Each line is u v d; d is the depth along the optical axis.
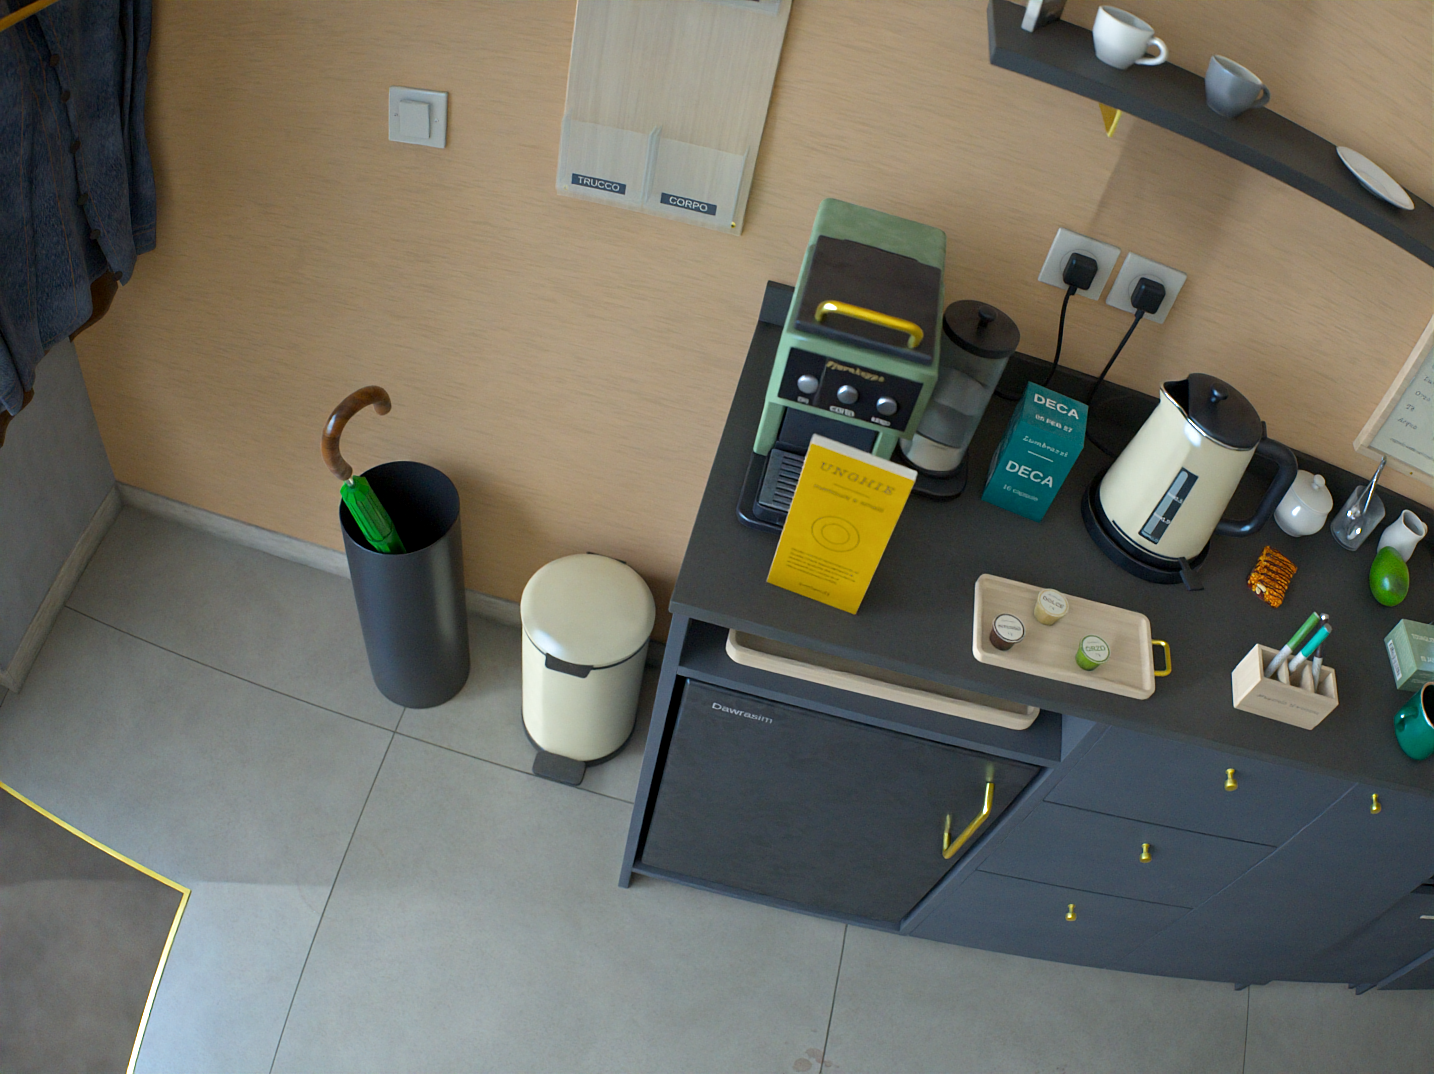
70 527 1.824
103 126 1.094
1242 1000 1.762
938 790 1.281
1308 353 1.207
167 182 1.336
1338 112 0.933
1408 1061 1.663
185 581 1.955
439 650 1.768
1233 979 1.673
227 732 1.771
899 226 1.097
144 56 1.100
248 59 1.153
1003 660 1.054
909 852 1.432
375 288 1.451
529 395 1.565
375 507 1.394
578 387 1.534
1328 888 1.338
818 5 1.018
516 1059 1.515
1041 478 1.162
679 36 1.066
